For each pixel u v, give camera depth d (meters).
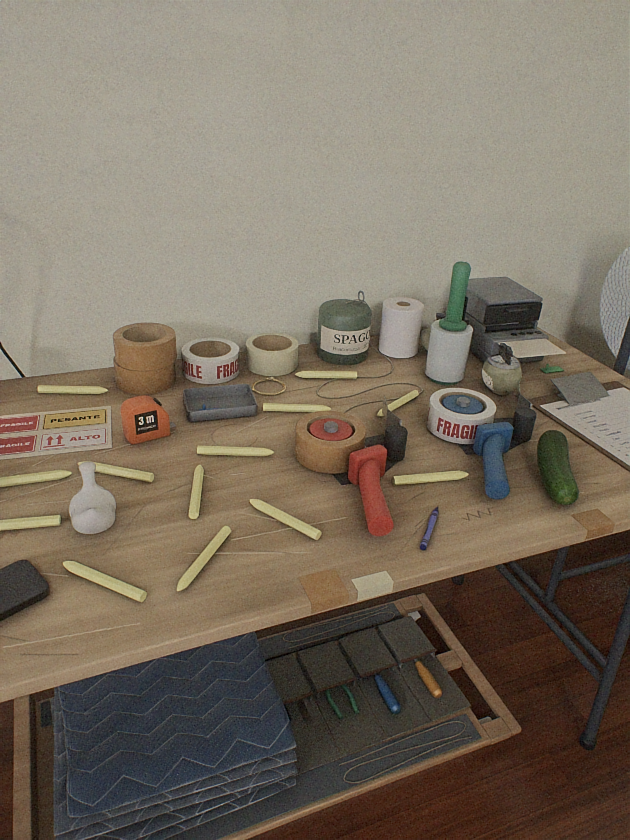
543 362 1.380
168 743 1.166
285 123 1.196
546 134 1.409
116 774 1.114
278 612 0.752
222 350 1.289
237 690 1.270
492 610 1.786
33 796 1.201
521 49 1.297
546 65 1.333
